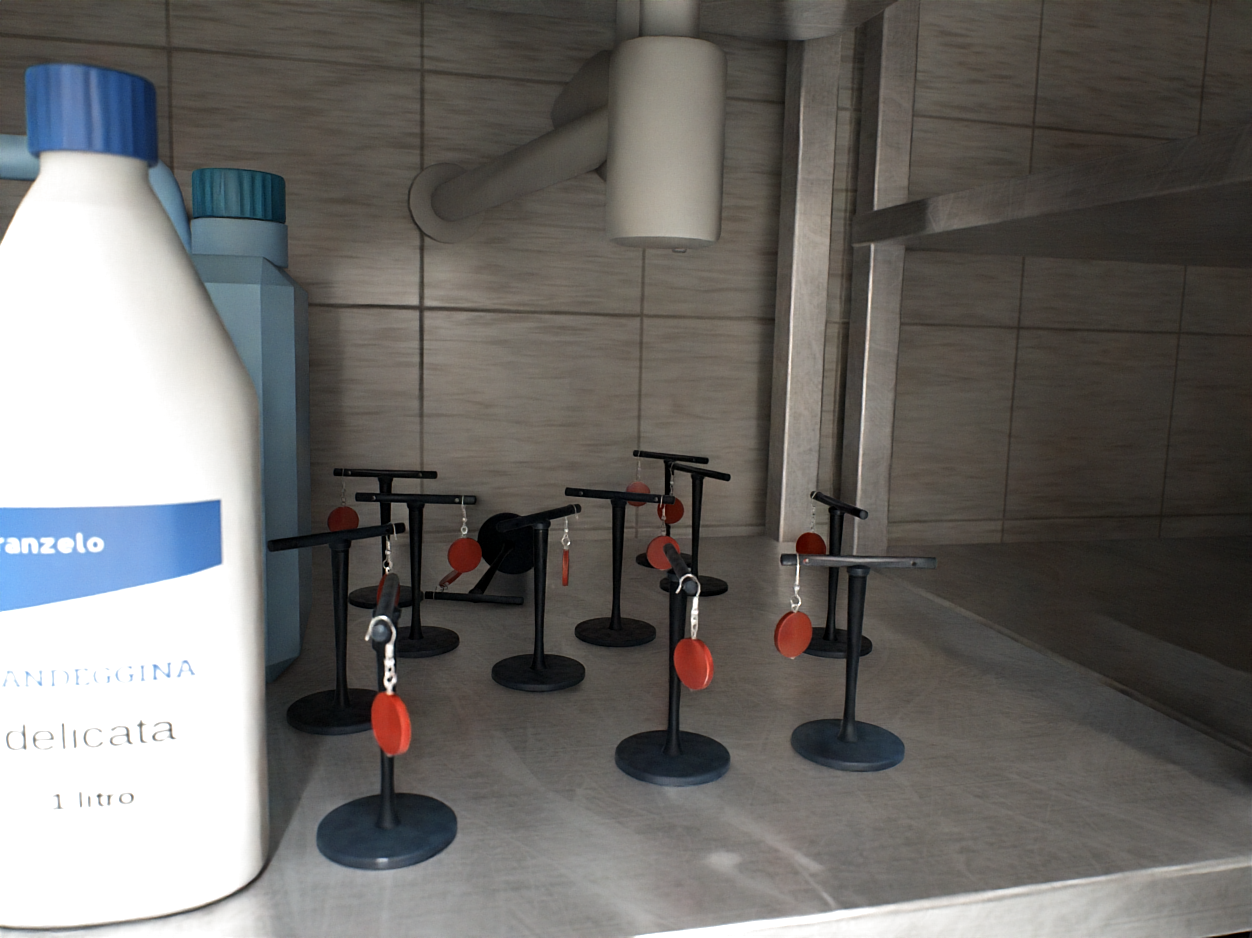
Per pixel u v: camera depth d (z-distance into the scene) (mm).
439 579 720
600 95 603
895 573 863
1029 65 968
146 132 290
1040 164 986
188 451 287
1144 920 345
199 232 498
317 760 414
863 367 909
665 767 408
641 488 797
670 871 336
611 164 506
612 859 343
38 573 277
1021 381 1014
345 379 851
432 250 854
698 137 490
